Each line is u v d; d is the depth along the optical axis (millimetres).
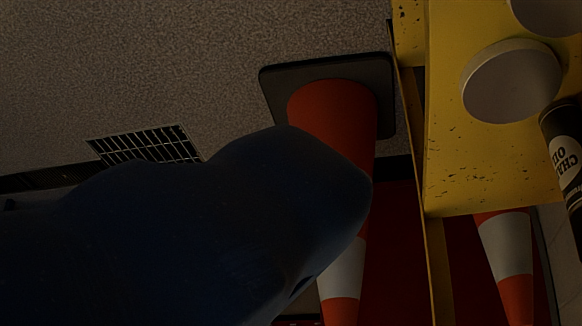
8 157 1529
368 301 1247
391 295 1241
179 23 1032
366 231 1024
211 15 1015
